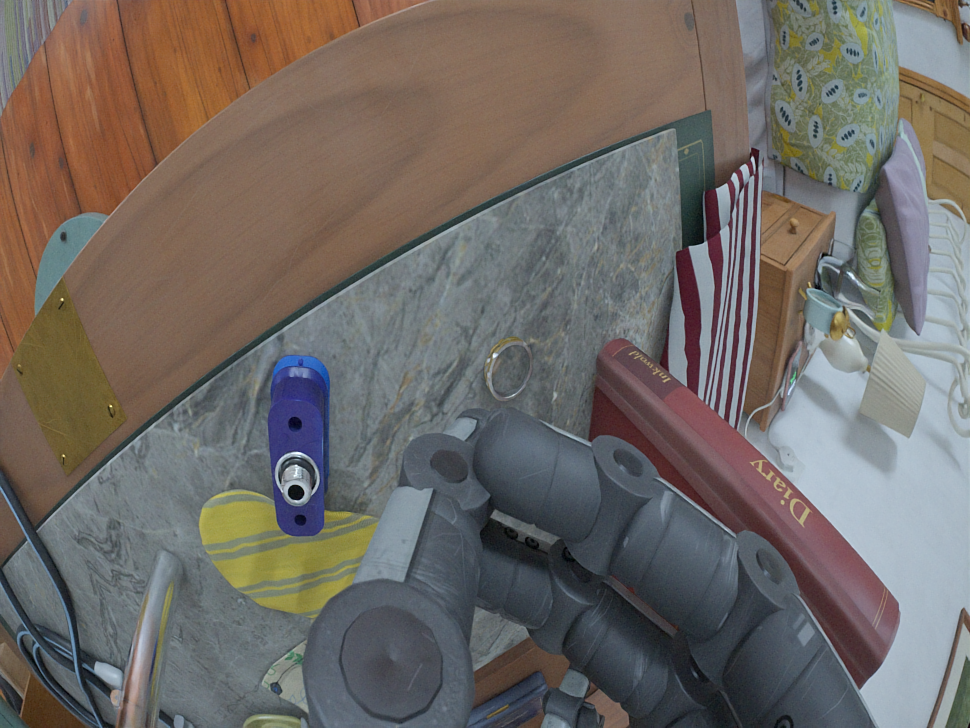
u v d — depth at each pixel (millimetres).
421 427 134
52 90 362
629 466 59
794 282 510
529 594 66
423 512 53
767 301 592
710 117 136
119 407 92
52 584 89
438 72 98
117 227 76
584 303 141
